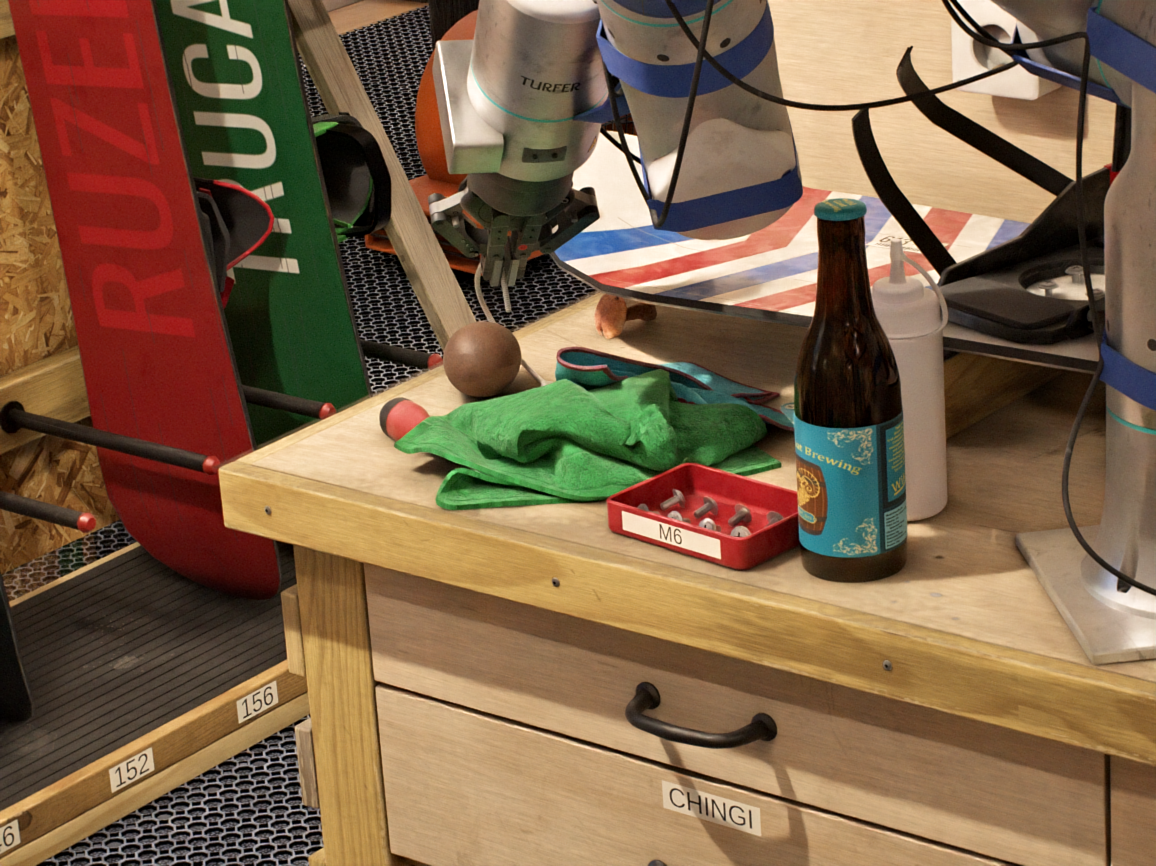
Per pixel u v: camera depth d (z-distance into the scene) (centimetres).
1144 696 203.7
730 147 213.9
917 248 264.7
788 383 259.8
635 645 234.9
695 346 269.5
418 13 770.6
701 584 224.0
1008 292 247.6
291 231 432.3
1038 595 218.3
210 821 390.9
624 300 281.8
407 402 252.6
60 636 434.1
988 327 243.5
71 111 417.5
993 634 213.0
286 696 411.5
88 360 433.5
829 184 286.0
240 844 384.6
